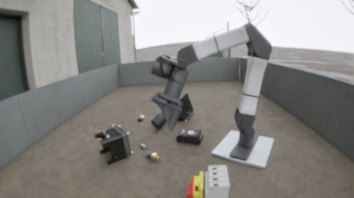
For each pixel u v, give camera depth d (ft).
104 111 3.831
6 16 5.636
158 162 1.937
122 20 22.888
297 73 2.628
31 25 7.116
